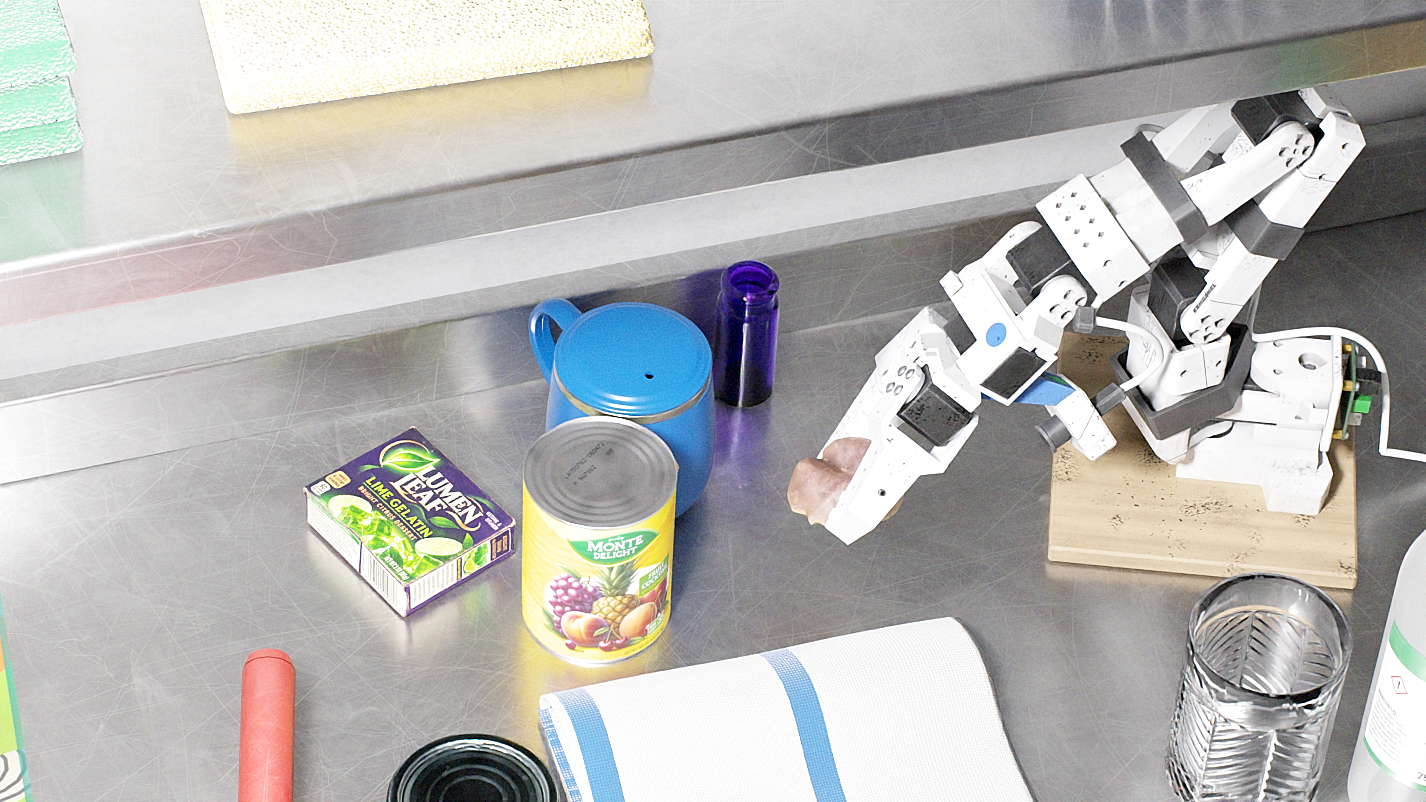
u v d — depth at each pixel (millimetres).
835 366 2209
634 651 2058
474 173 1673
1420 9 1773
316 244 1668
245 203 1655
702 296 2184
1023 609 2092
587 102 1706
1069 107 1745
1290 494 2121
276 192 1661
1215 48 1749
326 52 1692
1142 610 2095
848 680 2020
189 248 1648
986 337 1994
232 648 2052
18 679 2032
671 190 1708
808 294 2208
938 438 2007
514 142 1687
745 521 2127
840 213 2206
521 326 2158
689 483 2095
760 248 2185
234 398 2130
